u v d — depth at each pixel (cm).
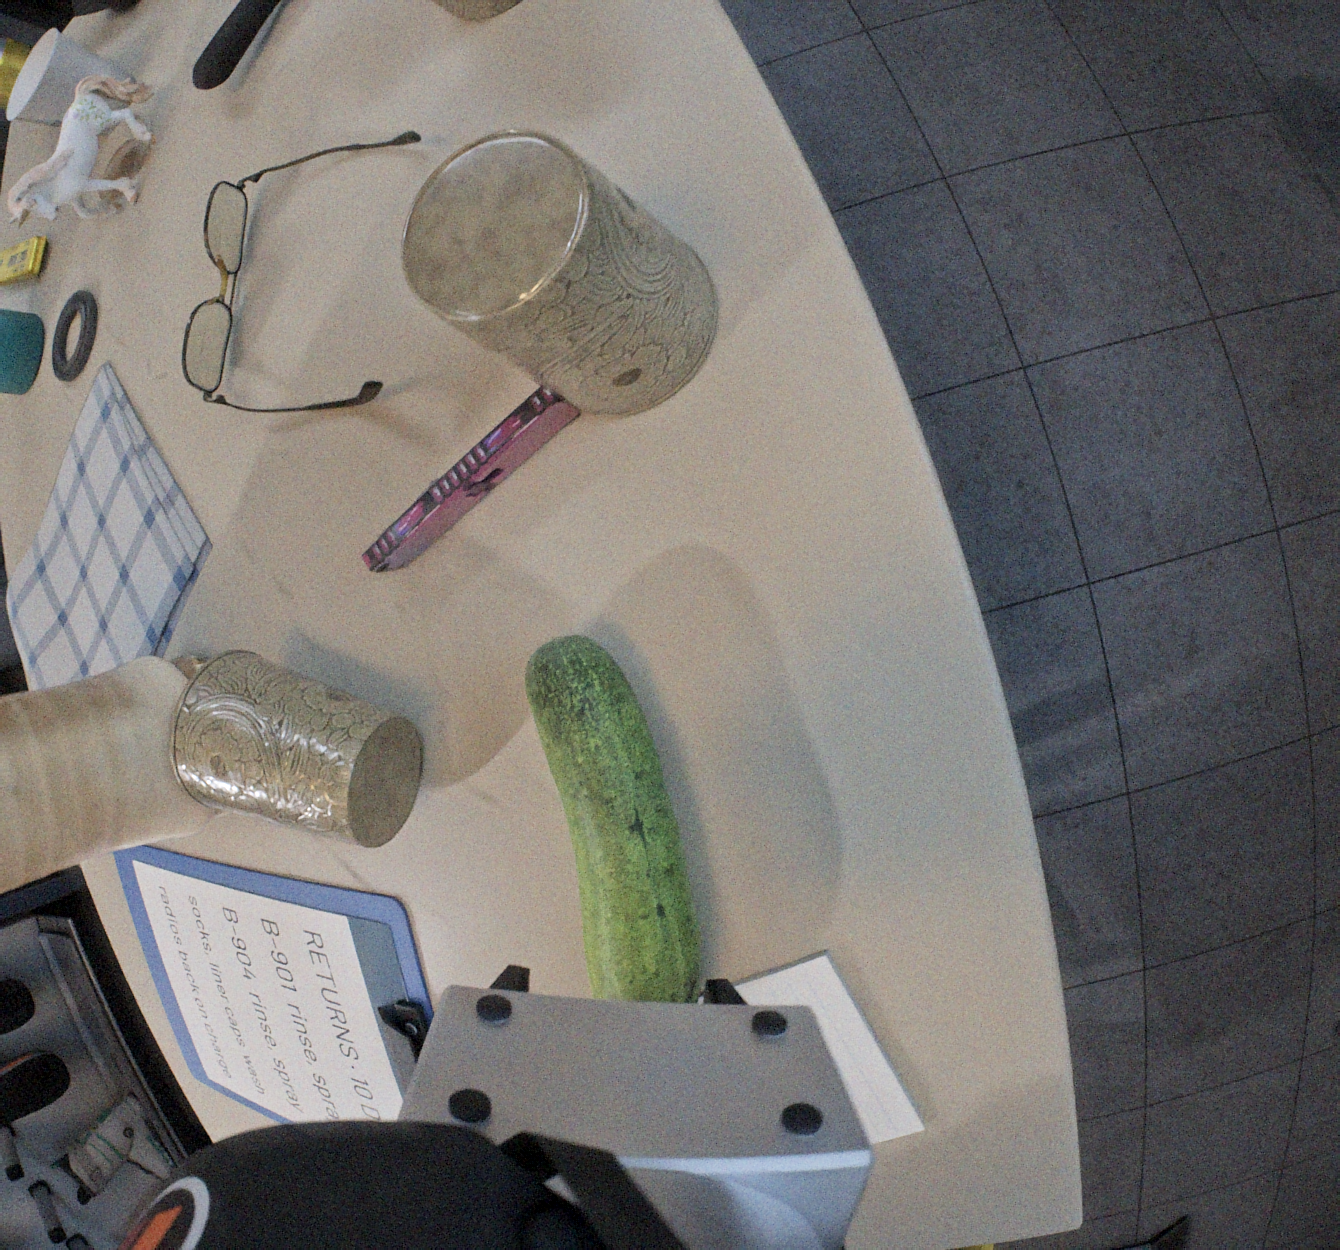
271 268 32.9
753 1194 7.8
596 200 16.9
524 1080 9.4
